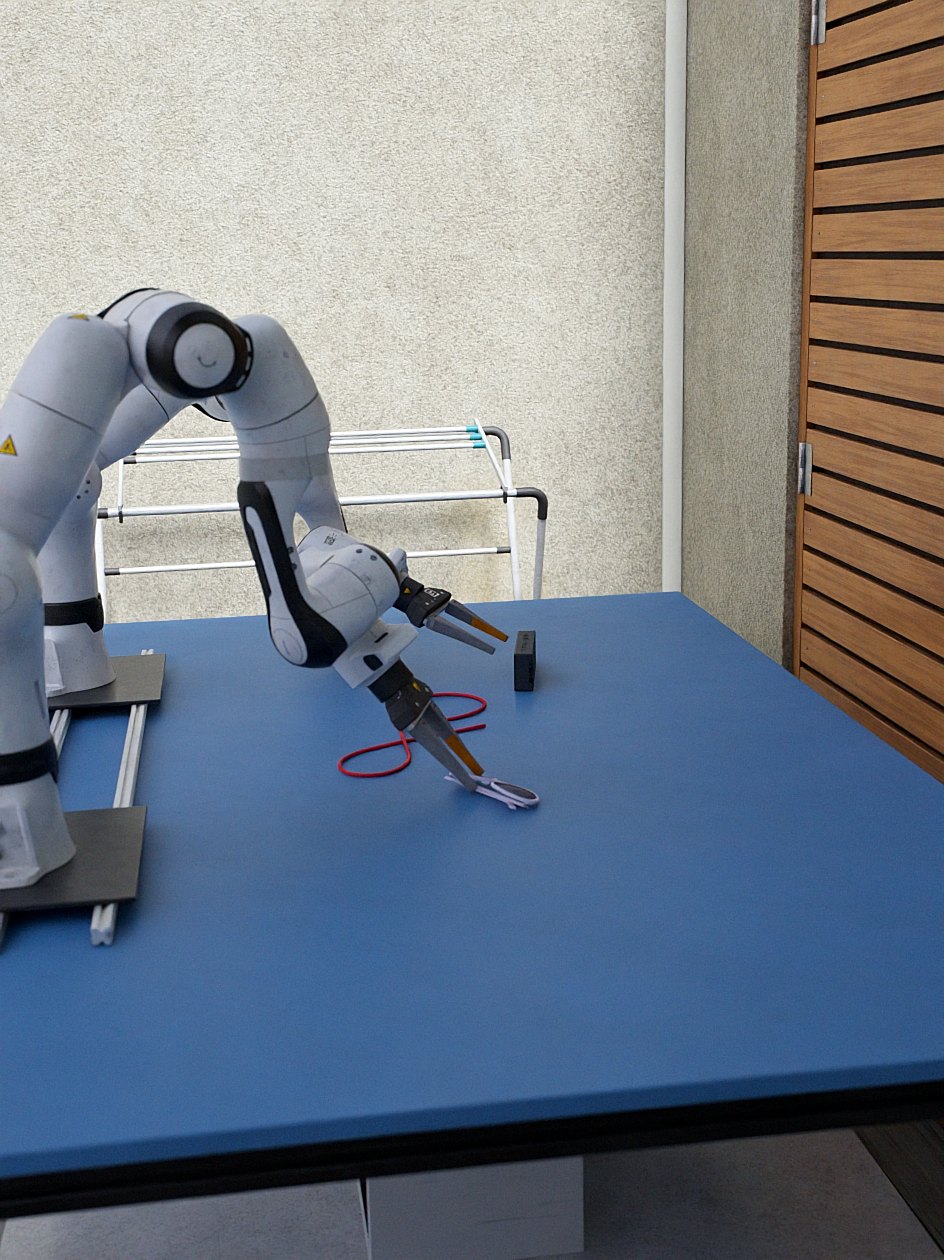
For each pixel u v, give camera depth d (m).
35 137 3.464
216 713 2.485
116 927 1.707
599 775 2.151
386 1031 1.466
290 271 3.616
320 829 1.978
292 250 3.606
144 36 3.454
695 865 1.834
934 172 2.543
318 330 3.656
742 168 3.337
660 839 1.916
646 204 3.715
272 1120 1.322
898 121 2.658
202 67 3.488
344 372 3.688
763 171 3.218
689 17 3.619
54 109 3.458
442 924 1.692
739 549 3.501
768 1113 1.406
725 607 3.621
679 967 1.579
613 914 1.707
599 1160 2.268
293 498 1.874
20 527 1.775
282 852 1.906
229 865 1.870
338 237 3.617
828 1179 2.211
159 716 2.477
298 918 1.717
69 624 2.517
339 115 3.557
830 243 2.965
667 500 3.884
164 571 3.473
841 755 2.209
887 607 2.815
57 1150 1.291
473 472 3.792
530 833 1.946
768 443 3.283
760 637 3.404
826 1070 1.382
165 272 3.572
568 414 3.798
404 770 2.192
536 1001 1.516
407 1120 1.332
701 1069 1.386
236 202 3.563
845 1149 2.282
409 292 3.671
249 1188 1.336
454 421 3.756
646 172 3.699
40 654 1.765
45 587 2.504
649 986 1.541
